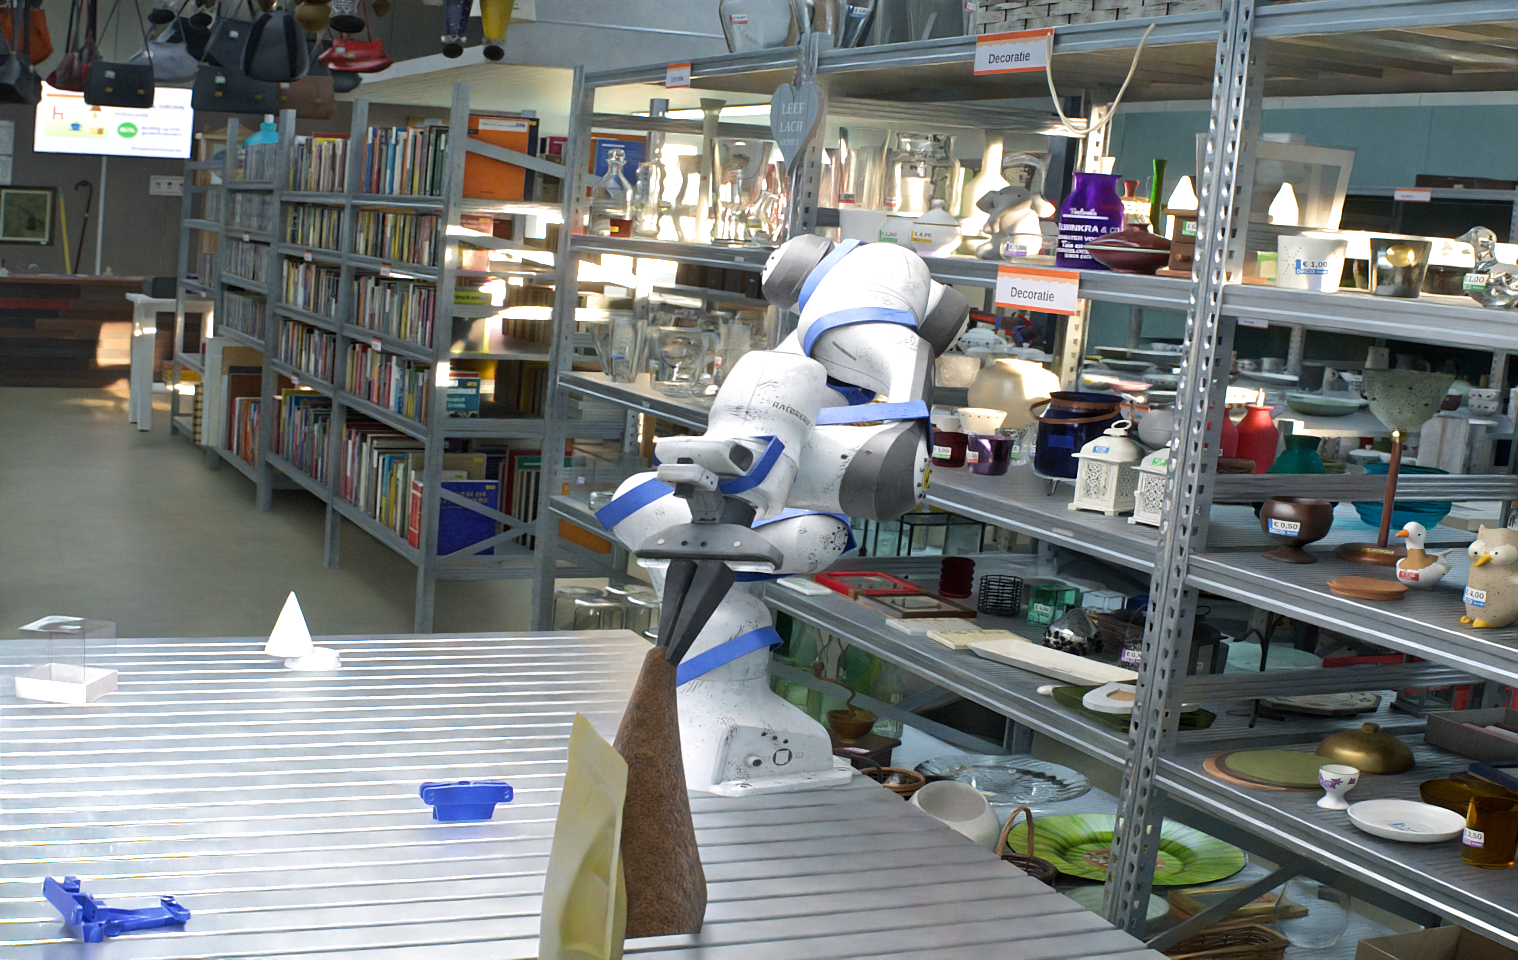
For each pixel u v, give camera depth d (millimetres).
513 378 6433
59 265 14138
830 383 1937
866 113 3523
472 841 1815
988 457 3166
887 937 1626
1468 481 2686
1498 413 7550
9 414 10661
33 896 1575
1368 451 8341
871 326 1868
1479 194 7616
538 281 11959
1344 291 2500
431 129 5806
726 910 1670
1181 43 2499
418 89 12782
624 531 2052
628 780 1553
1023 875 1814
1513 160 8336
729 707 2026
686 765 2026
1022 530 2838
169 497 8129
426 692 2360
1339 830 2242
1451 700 2841
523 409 6352
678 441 1609
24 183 13913
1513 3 1978
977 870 1815
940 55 3056
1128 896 2576
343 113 14727
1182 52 2991
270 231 7935
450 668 2490
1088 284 2697
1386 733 2553
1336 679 2662
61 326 12111
